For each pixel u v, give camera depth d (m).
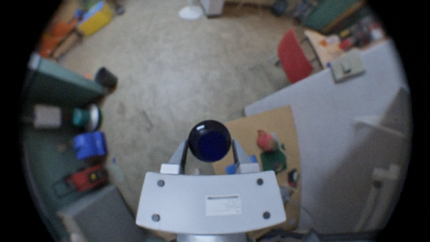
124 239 0.702
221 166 0.480
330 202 0.303
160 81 1.224
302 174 0.525
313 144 0.423
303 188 0.518
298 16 1.352
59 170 0.500
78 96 0.773
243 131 0.492
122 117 1.164
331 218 0.272
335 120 0.283
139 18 1.175
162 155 1.216
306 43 1.503
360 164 0.180
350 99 0.202
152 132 1.208
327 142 0.337
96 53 1.085
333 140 0.305
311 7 0.954
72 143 0.704
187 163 1.245
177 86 1.246
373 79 0.103
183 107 1.250
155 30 1.212
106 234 0.531
